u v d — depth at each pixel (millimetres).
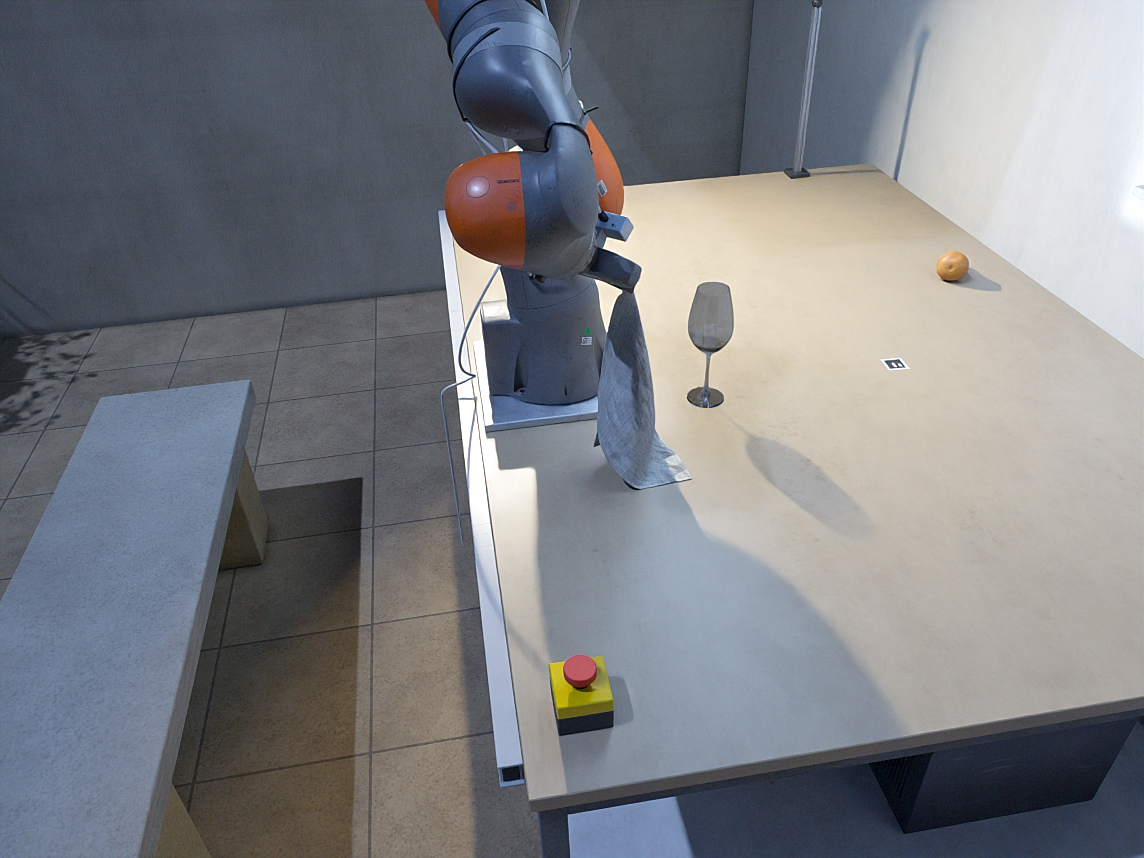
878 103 2639
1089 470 1403
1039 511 1328
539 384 1576
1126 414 1526
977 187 2216
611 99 3604
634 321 1300
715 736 1027
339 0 3223
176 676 1628
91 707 1578
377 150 3559
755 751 1008
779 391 1627
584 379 1582
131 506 2046
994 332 1776
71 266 3614
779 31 3277
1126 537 1274
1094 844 1545
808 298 1929
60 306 3703
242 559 2500
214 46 3239
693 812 1623
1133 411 1532
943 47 2280
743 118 3748
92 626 1740
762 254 2128
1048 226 1978
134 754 1493
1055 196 1943
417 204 3717
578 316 1533
